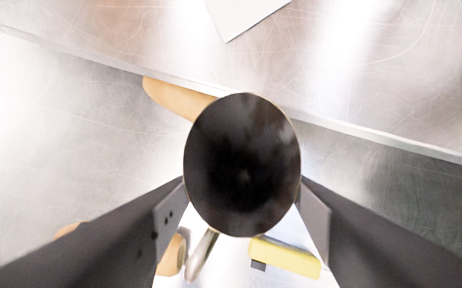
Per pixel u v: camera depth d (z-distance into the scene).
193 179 0.113
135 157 0.329
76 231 0.051
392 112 0.178
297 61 0.189
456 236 0.292
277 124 0.116
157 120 0.336
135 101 0.343
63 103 0.348
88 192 0.324
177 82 0.204
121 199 0.320
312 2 0.197
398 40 0.187
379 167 0.309
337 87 0.183
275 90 0.186
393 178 0.306
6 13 0.209
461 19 0.187
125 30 0.202
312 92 0.184
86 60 0.358
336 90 0.183
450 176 0.303
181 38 0.198
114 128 0.338
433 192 0.301
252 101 0.113
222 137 0.146
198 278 0.298
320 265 0.259
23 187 0.330
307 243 0.298
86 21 0.205
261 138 0.148
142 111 0.340
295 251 0.267
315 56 0.189
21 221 0.323
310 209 0.083
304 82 0.185
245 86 0.187
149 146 0.331
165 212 0.076
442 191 0.301
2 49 0.367
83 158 0.333
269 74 0.188
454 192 0.300
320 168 0.313
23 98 0.352
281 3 0.195
